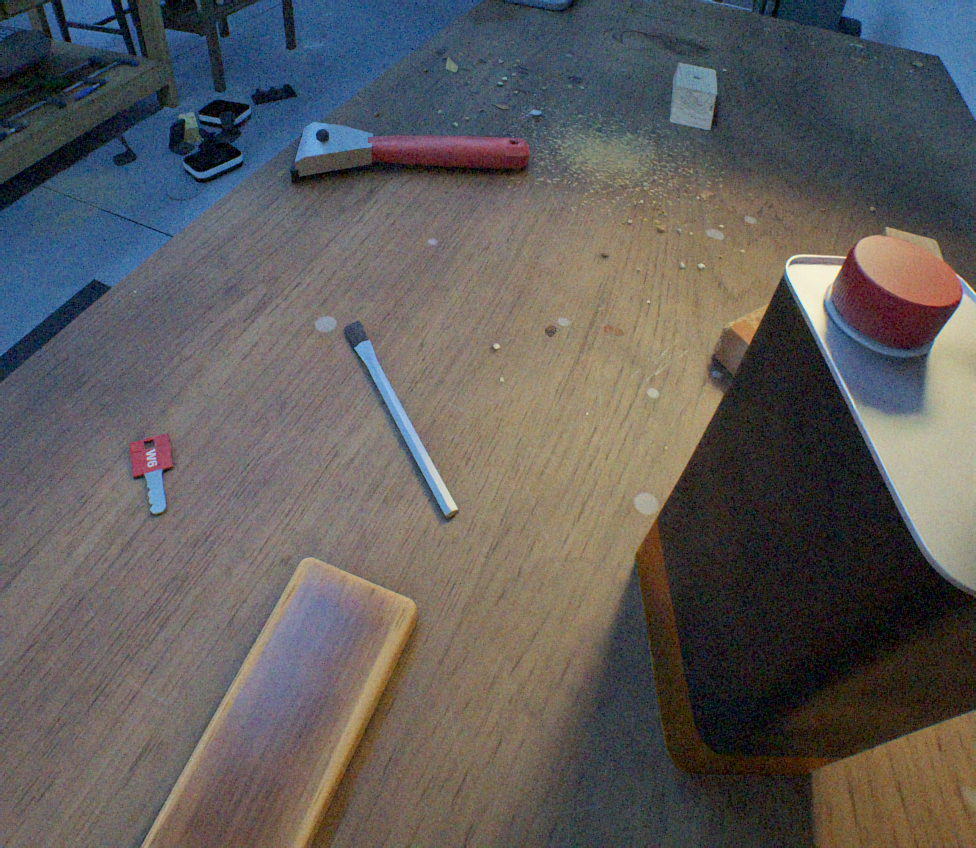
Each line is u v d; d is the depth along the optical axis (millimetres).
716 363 410
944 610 118
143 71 2358
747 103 718
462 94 705
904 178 603
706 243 509
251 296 452
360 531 319
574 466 351
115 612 279
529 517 327
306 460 351
